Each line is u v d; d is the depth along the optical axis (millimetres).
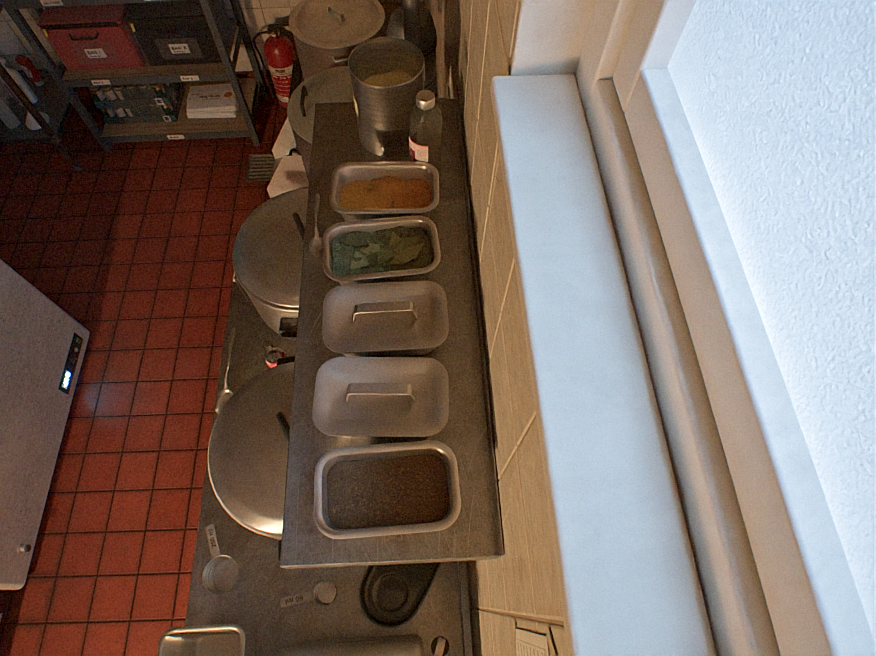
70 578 2066
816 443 251
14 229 2845
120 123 3035
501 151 454
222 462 1116
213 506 1336
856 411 226
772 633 259
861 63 215
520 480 535
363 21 2297
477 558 684
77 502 2199
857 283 223
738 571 272
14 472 1986
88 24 2472
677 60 368
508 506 614
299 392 780
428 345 742
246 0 2812
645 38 372
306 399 776
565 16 447
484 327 778
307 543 686
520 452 524
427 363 730
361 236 844
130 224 2858
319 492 653
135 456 2288
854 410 227
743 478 278
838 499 238
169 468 2265
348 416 699
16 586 1969
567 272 394
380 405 706
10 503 1958
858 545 227
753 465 269
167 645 1085
